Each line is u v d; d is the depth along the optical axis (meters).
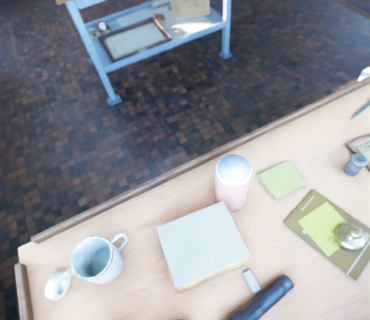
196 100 2.078
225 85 2.140
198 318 0.519
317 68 2.150
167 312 0.529
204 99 2.076
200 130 1.912
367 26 2.385
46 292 0.525
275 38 2.412
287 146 0.716
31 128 2.075
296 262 0.558
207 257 0.494
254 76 2.166
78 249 0.534
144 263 0.585
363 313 0.499
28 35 2.821
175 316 0.524
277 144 0.722
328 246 0.564
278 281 0.520
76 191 1.730
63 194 1.727
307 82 2.075
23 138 2.025
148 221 0.636
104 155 1.868
